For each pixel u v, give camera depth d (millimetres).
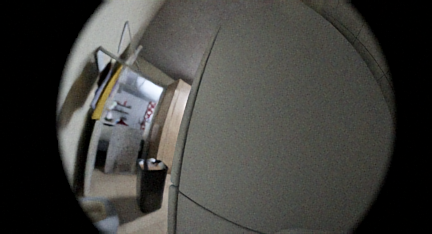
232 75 268
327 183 93
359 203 52
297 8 236
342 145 98
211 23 913
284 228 96
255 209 131
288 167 133
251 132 186
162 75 1912
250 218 128
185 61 1592
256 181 150
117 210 392
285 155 142
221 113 240
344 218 56
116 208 403
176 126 1746
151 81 1685
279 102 177
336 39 136
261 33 276
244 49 286
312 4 208
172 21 851
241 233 121
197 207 182
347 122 102
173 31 995
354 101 100
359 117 90
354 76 105
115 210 347
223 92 262
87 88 326
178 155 271
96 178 564
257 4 641
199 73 371
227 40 368
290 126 153
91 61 246
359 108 92
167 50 1321
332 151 105
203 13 787
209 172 201
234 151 190
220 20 871
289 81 178
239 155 182
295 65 181
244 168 169
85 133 496
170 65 1694
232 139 201
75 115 263
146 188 588
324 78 140
